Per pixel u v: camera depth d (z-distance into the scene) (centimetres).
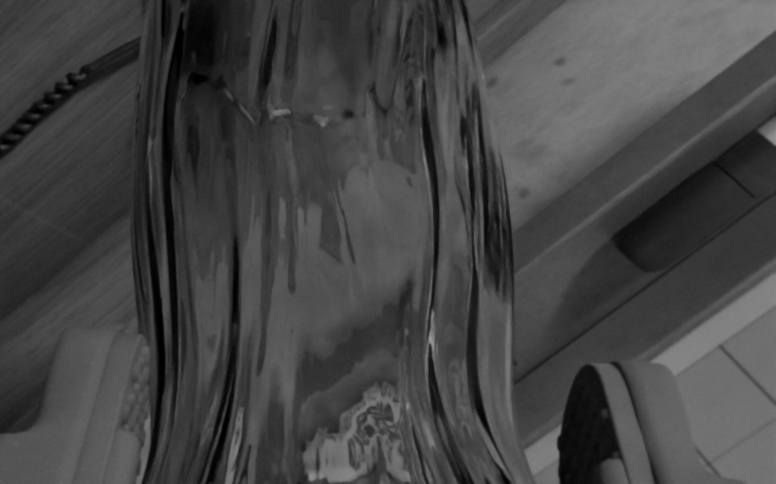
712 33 44.0
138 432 16.6
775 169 33.9
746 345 35.9
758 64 32.9
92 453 14.3
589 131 45.4
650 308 38.1
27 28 49.4
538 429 38.6
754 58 33.0
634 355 37.6
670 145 33.4
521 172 46.5
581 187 34.6
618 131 44.5
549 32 49.0
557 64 47.9
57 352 15.9
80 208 57.1
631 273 38.0
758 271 36.4
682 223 34.6
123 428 14.9
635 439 15.1
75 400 15.1
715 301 36.8
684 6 45.3
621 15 47.0
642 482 14.5
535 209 45.2
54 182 55.5
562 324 38.7
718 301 36.8
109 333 16.3
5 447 14.2
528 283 36.6
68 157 54.7
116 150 55.4
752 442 34.5
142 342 16.8
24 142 53.3
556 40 48.5
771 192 37.5
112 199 57.4
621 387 16.0
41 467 14.0
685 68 44.0
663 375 16.2
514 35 49.3
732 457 34.6
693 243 34.9
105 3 49.8
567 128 46.1
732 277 36.8
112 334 16.3
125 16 50.6
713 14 44.4
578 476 16.5
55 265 59.1
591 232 35.9
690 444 15.2
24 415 55.7
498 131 48.2
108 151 55.3
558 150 45.9
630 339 38.0
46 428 14.6
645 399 15.7
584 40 47.6
